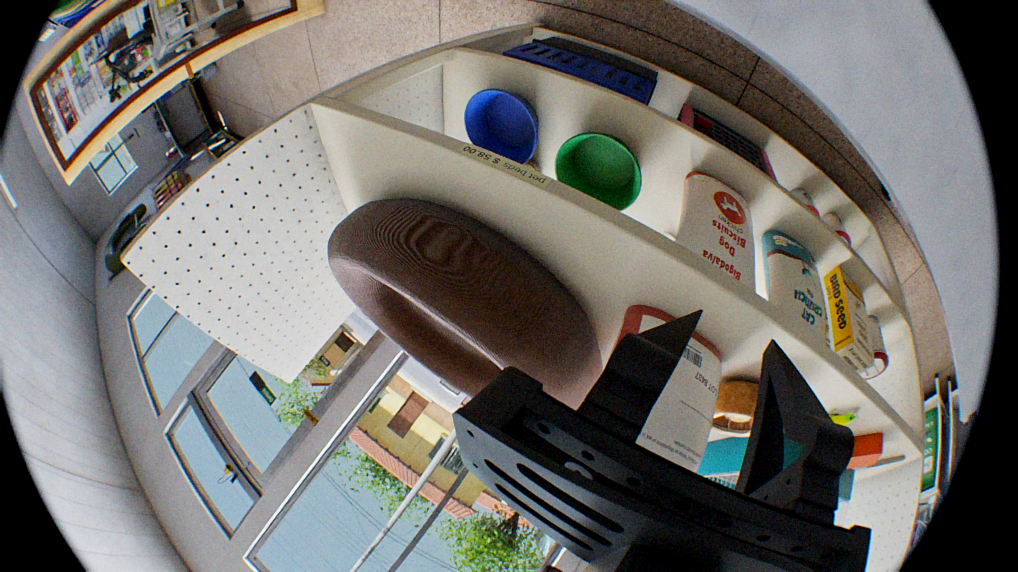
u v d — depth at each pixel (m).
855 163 0.382
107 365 1.238
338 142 0.353
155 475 0.936
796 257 0.306
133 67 0.362
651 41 0.587
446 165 0.276
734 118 0.532
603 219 0.223
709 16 0.102
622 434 0.067
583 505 0.057
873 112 0.059
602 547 0.056
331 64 1.262
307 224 0.429
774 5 0.071
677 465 0.059
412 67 0.419
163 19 0.365
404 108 0.495
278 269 0.409
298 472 1.365
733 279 0.200
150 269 0.200
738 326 0.205
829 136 0.412
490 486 0.089
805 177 0.481
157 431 1.164
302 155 0.360
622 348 0.084
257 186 0.315
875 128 0.063
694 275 0.204
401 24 0.918
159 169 3.016
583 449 0.068
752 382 0.233
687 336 0.101
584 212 0.228
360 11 0.937
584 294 0.298
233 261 0.323
